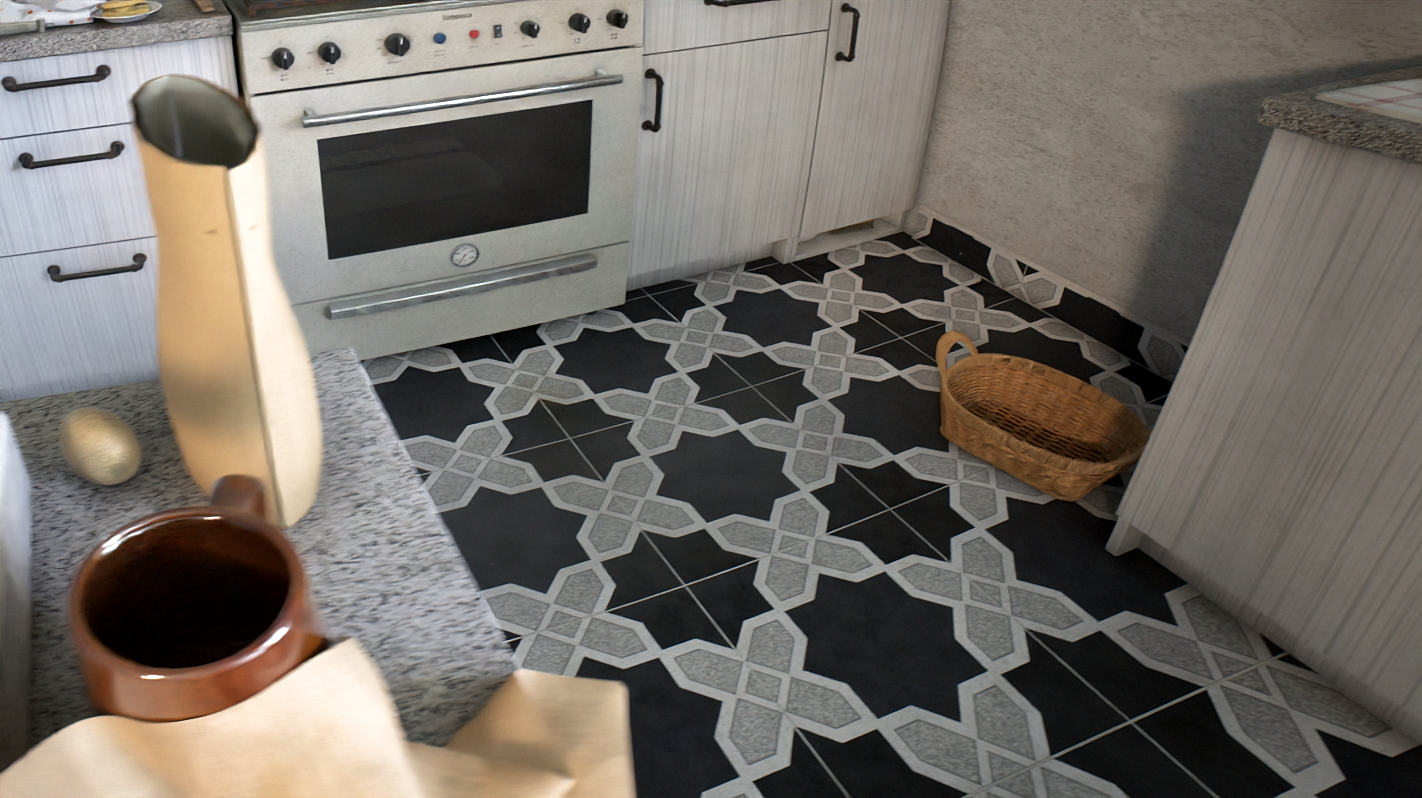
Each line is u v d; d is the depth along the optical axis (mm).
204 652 346
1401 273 857
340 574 409
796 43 1941
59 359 1711
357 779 253
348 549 426
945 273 2071
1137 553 1215
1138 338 1640
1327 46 1286
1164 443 1111
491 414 1725
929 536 1294
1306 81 1319
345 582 404
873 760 966
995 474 1406
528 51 1704
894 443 1519
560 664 1143
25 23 1499
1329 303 917
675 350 1886
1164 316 1591
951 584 1199
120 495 467
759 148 2012
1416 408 863
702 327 1962
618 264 1937
